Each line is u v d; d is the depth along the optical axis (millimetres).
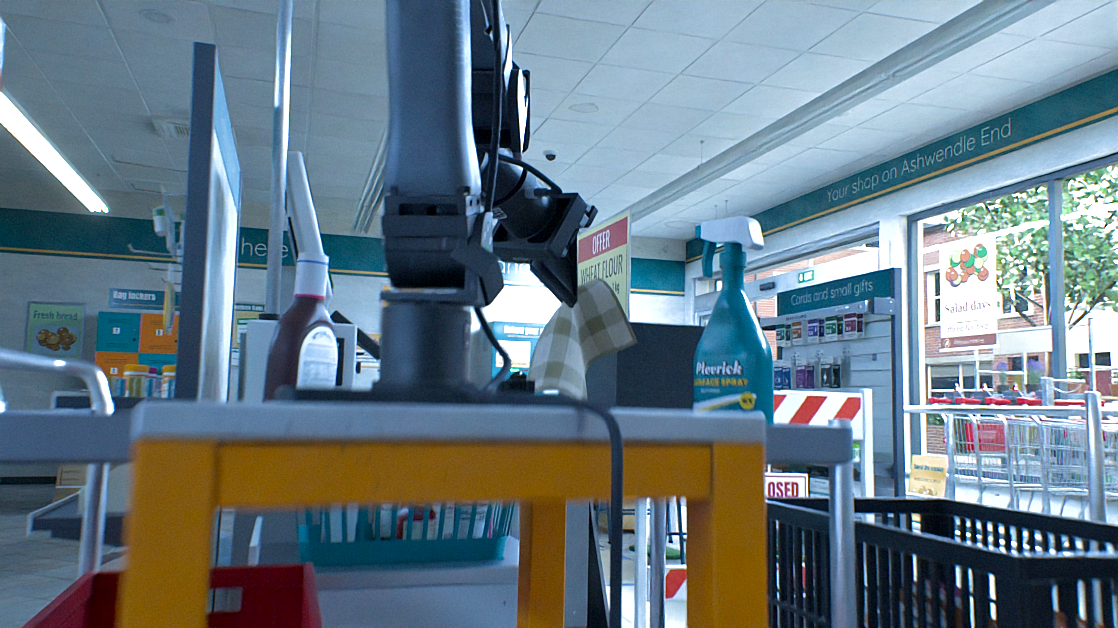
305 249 1931
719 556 490
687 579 515
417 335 587
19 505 7800
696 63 6030
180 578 397
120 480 1701
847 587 981
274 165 1902
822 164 8402
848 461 994
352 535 1606
